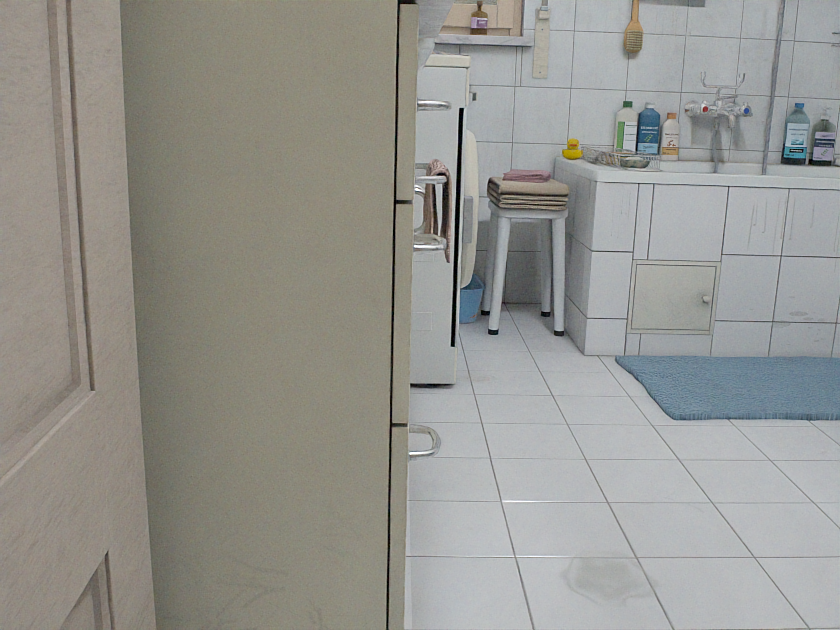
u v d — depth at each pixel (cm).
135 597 76.1
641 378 230.1
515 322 293.2
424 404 209.9
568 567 136.0
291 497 87.9
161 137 78.7
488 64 300.7
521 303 322.3
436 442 109.2
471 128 306.1
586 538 145.5
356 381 85.0
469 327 284.9
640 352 255.3
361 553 89.7
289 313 83.1
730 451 184.7
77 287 62.5
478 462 176.2
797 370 242.2
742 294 251.7
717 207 245.0
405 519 89.0
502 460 177.4
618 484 167.1
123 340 72.1
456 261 213.0
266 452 86.6
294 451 86.7
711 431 196.3
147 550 80.1
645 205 244.5
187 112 78.2
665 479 169.8
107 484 68.2
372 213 80.9
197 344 83.7
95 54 63.4
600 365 246.0
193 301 82.6
